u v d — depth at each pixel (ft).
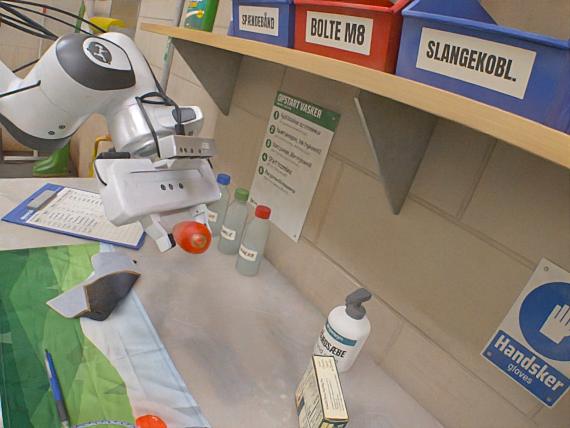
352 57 1.220
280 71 2.657
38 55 9.100
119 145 1.448
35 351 1.421
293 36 1.475
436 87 0.996
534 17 1.318
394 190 1.792
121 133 1.431
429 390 1.822
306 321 2.232
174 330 1.842
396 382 1.991
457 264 1.698
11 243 2.017
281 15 1.444
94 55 1.213
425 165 1.811
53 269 1.946
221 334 1.921
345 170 2.233
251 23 1.636
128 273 2.034
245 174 3.076
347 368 1.892
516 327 1.460
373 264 2.102
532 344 1.400
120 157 1.369
